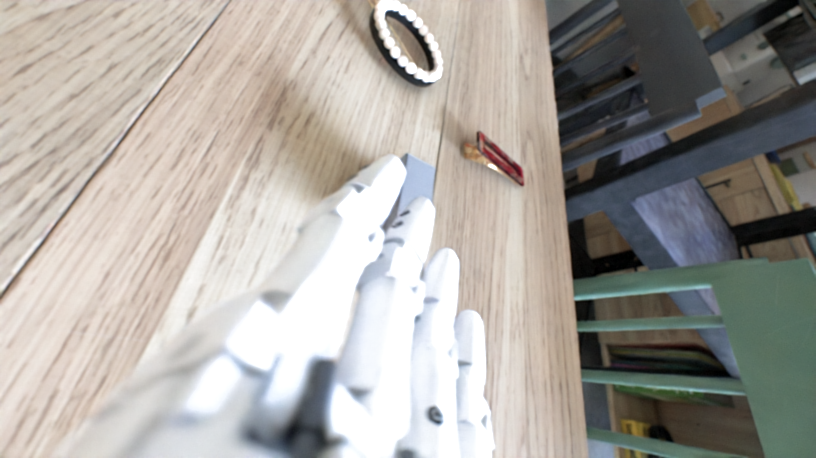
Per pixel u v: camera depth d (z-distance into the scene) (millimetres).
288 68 202
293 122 191
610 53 2324
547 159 349
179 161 151
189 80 166
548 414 225
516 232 275
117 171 136
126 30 157
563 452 221
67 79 137
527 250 275
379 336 57
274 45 202
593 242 1584
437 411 62
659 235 677
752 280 326
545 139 363
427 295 93
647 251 666
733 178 1197
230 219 154
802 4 595
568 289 289
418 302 78
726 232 1015
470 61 329
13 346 105
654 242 646
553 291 276
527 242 279
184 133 156
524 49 416
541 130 365
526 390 221
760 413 291
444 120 273
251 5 203
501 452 194
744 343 315
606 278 436
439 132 263
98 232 126
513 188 295
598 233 1580
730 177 1206
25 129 124
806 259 299
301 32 218
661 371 922
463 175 262
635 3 564
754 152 474
